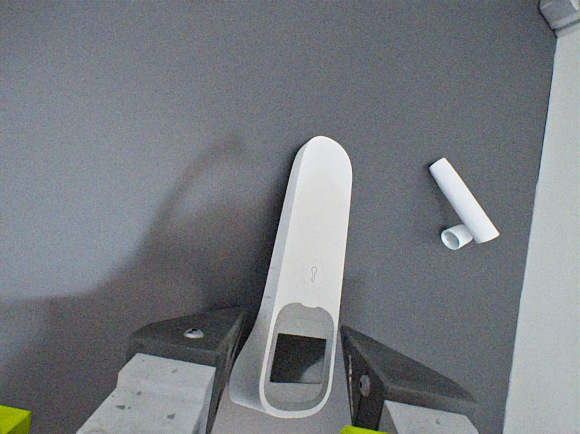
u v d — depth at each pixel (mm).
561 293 274
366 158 193
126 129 124
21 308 107
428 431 65
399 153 209
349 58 186
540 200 312
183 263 135
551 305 277
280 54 161
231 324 100
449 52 240
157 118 130
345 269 183
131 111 125
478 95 261
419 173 220
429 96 226
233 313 117
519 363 284
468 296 251
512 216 291
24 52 107
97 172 118
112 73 121
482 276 263
